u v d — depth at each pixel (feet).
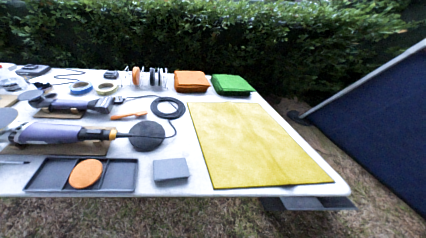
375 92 3.407
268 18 3.445
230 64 4.606
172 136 1.591
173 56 4.444
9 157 1.326
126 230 2.296
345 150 3.802
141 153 1.455
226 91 2.370
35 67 2.607
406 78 2.990
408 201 2.838
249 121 1.964
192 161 1.422
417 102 2.838
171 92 2.450
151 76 2.293
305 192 1.255
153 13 3.296
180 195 1.171
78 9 3.308
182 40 3.893
